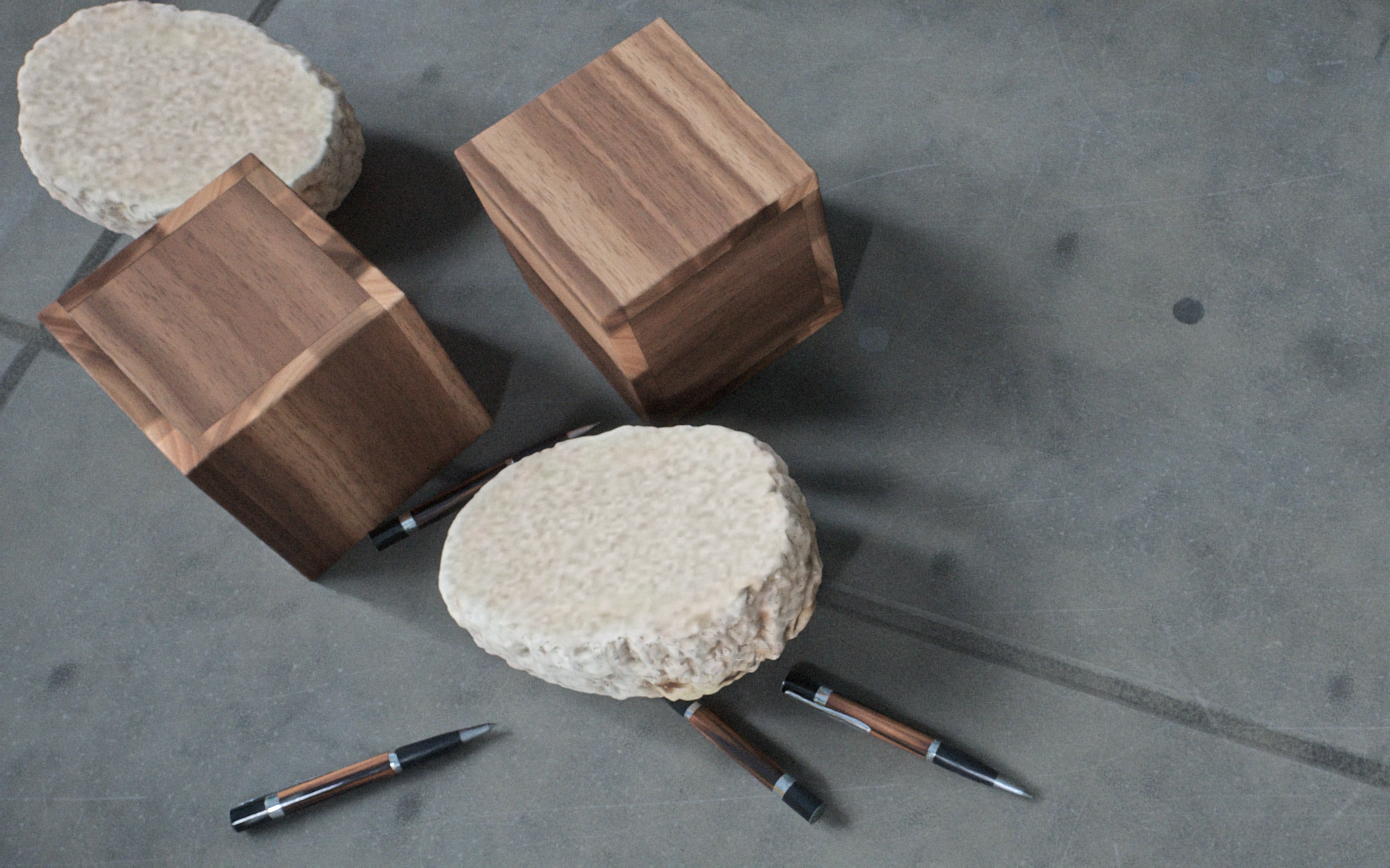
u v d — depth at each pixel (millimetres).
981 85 911
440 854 734
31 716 777
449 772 751
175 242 732
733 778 741
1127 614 764
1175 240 856
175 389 697
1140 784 728
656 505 712
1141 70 908
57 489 833
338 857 737
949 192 880
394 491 803
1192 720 739
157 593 802
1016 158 887
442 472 823
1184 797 724
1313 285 838
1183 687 746
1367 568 767
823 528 795
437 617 787
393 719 765
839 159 894
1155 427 807
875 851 722
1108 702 746
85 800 757
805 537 694
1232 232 856
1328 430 800
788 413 825
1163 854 713
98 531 820
